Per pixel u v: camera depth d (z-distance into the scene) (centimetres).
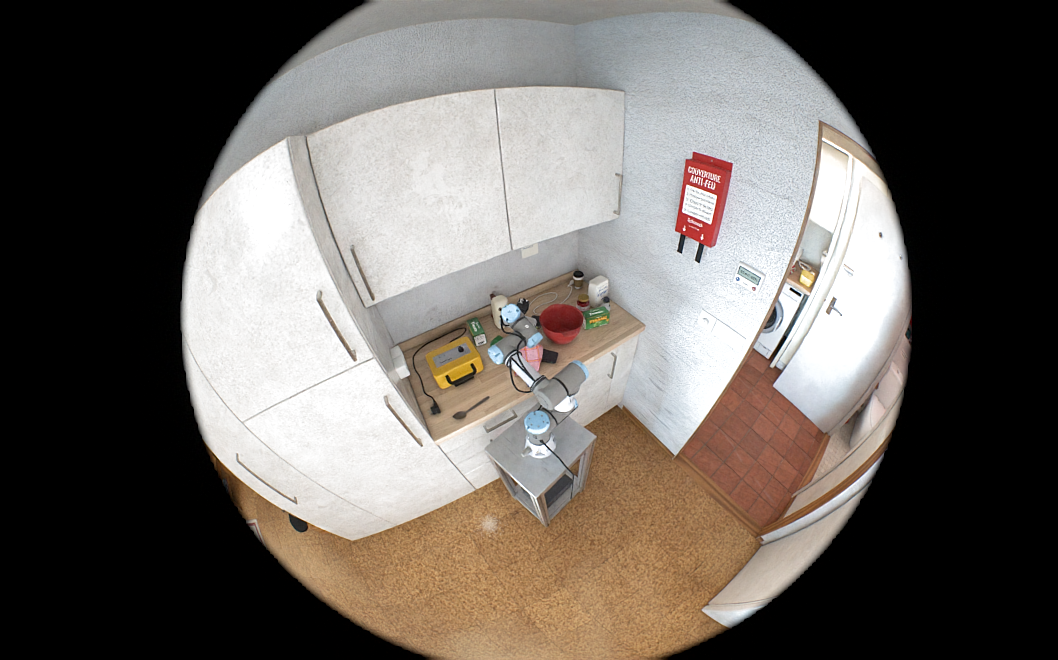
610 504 158.7
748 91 57.4
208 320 36.0
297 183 42.9
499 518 154.5
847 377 136.2
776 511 128.5
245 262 40.5
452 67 84.7
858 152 99.3
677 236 113.8
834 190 130.7
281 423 63.9
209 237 29.1
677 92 79.8
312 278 54.5
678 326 133.9
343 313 63.8
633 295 154.1
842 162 110.0
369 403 82.6
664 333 144.4
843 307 132.1
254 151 54.1
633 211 129.0
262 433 59.5
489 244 107.0
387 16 43.7
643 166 111.9
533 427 97.1
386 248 85.1
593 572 124.6
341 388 73.6
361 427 85.3
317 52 43.1
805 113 44.4
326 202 65.5
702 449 180.2
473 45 81.9
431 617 93.9
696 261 105.8
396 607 94.0
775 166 65.0
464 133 78.4
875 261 95.2
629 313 162.0
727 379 117.3
